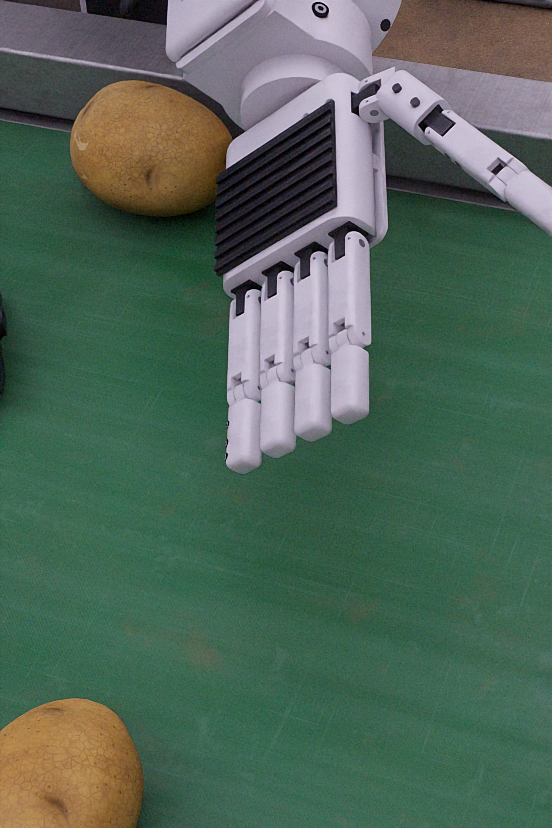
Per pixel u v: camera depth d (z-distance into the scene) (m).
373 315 0.801
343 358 0.574
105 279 0.836
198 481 0.720
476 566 0.672
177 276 0.835
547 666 0.630
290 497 0.709
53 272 0.844
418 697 0.623
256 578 0.674
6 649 0.653
